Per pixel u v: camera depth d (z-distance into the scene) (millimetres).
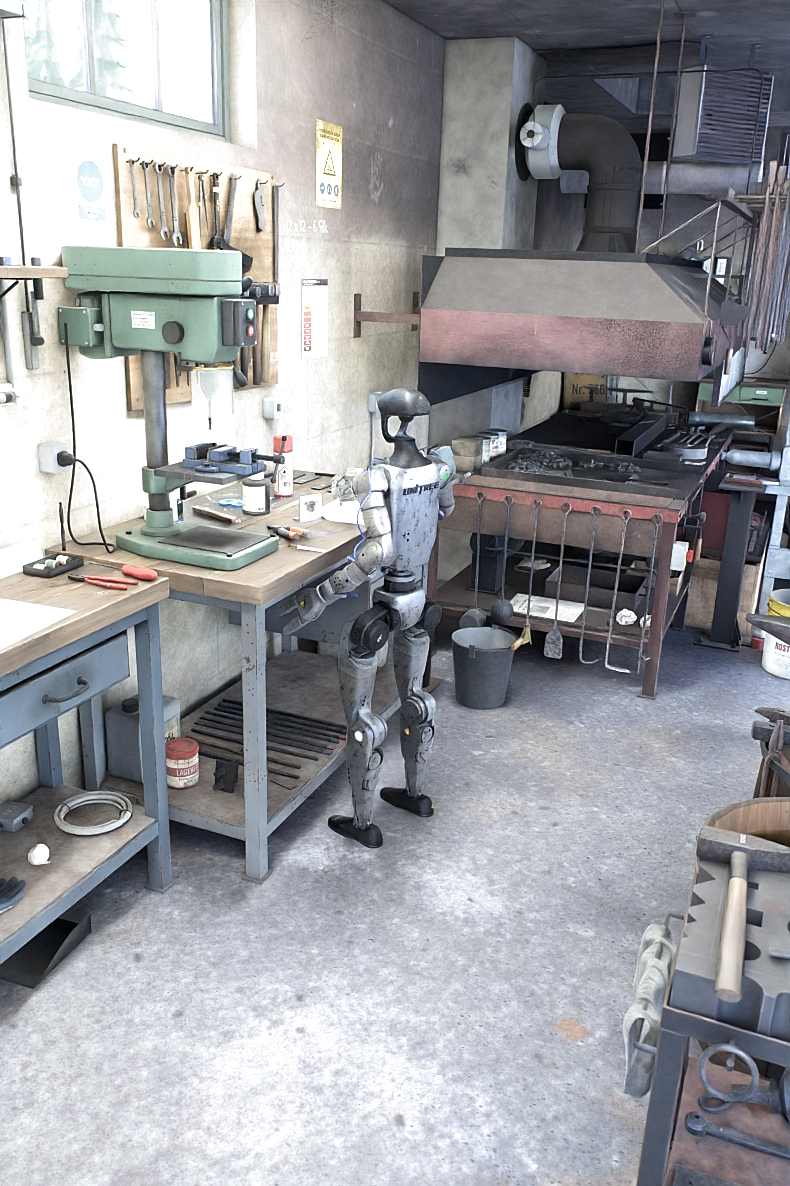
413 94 4304
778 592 4286
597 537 3847
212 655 3486
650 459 4618
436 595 4319
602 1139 1930
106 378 2738
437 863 2803
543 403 7200
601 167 4558
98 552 2586
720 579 4450
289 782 2887
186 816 2730
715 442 5184
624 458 4451
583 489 3973
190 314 2371
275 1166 1848
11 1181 1800
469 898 2652
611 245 4623
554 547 6038
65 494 2658
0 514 2452
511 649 3736
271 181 3327
